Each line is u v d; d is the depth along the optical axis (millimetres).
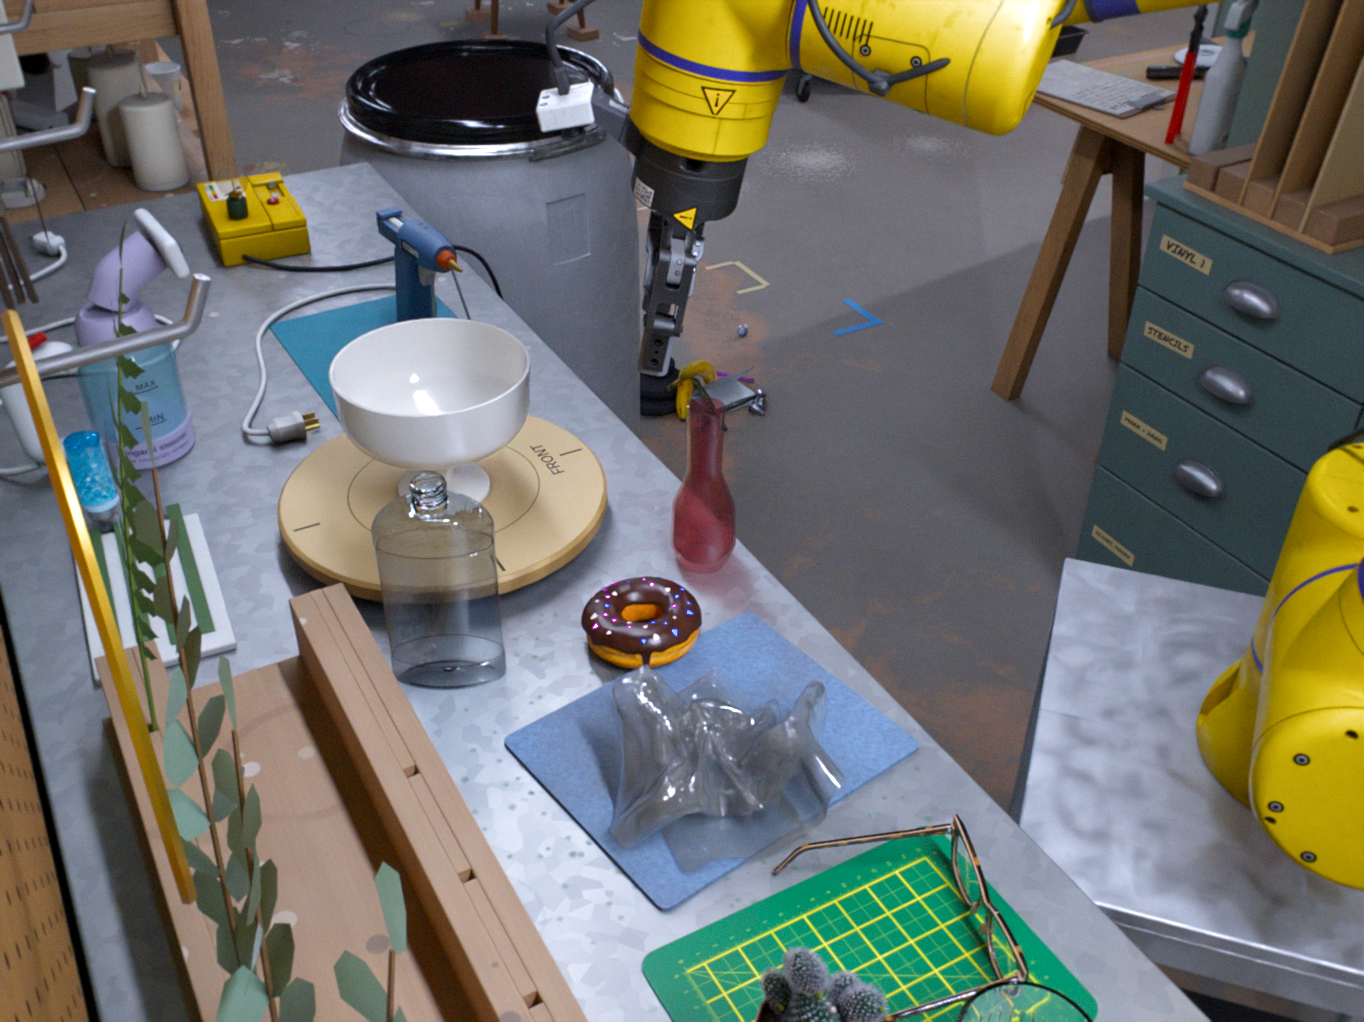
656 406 3105
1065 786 1137
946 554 2703
